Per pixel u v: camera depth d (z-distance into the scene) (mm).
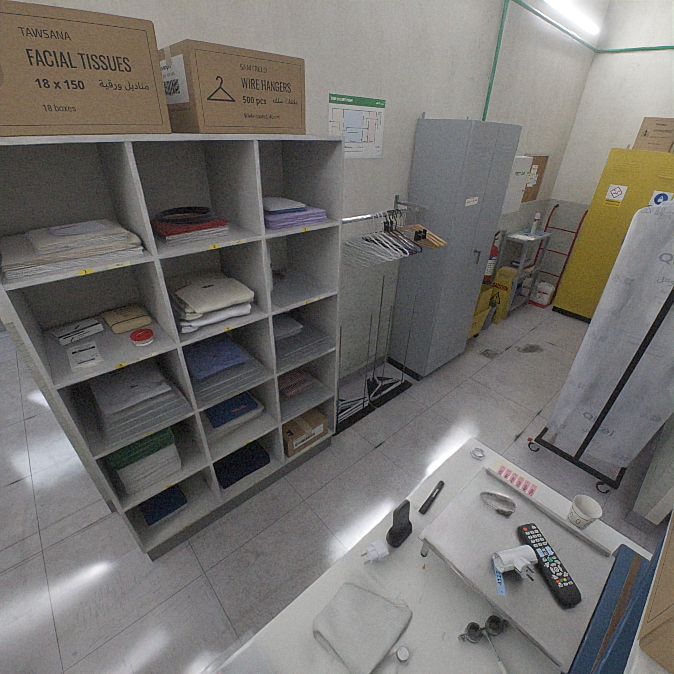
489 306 3384
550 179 3908
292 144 1547
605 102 3434
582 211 3928
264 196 1659
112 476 1490
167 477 1499
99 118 849
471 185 2109
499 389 2852
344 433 2393
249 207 1265
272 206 1339
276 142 1583
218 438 1699
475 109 2464
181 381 1388
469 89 2329
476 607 782
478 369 3086
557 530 872
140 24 821
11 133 754
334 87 1666
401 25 1761
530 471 2158
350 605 764
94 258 972
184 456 1599
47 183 1112
